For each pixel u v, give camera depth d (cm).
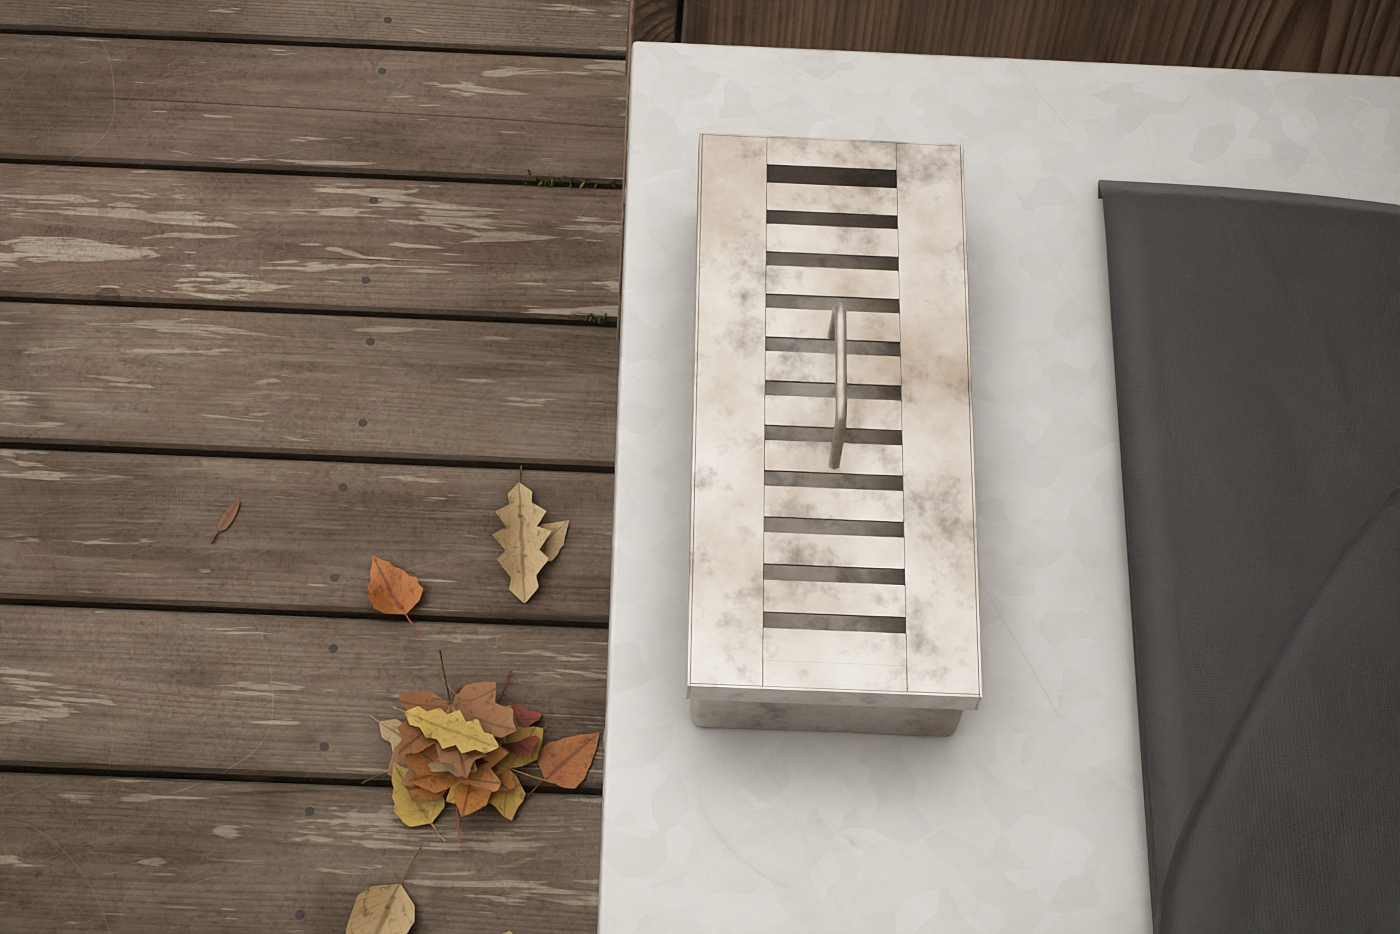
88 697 177.1
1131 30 107.0
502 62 203.6
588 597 182.3
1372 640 84.0
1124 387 88.5
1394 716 82.8
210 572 181.9
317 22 204.7
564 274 194.7
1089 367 89.8
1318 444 87.8
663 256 91.2
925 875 80.9
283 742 176.2
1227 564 85.5
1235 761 81.8
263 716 177.1
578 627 181.5
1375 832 80.9
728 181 88.0
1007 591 85.6
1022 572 86.0
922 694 79.5
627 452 87.4
